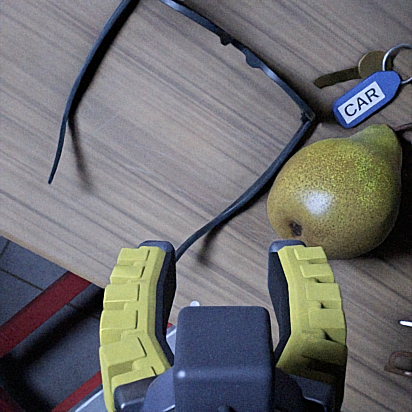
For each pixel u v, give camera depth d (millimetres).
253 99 498
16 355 1399
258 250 519
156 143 494
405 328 547
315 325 233
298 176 453
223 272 518
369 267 533
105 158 491
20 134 480
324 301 245
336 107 502
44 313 1177
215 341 174
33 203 490
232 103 497
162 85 488
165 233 507
